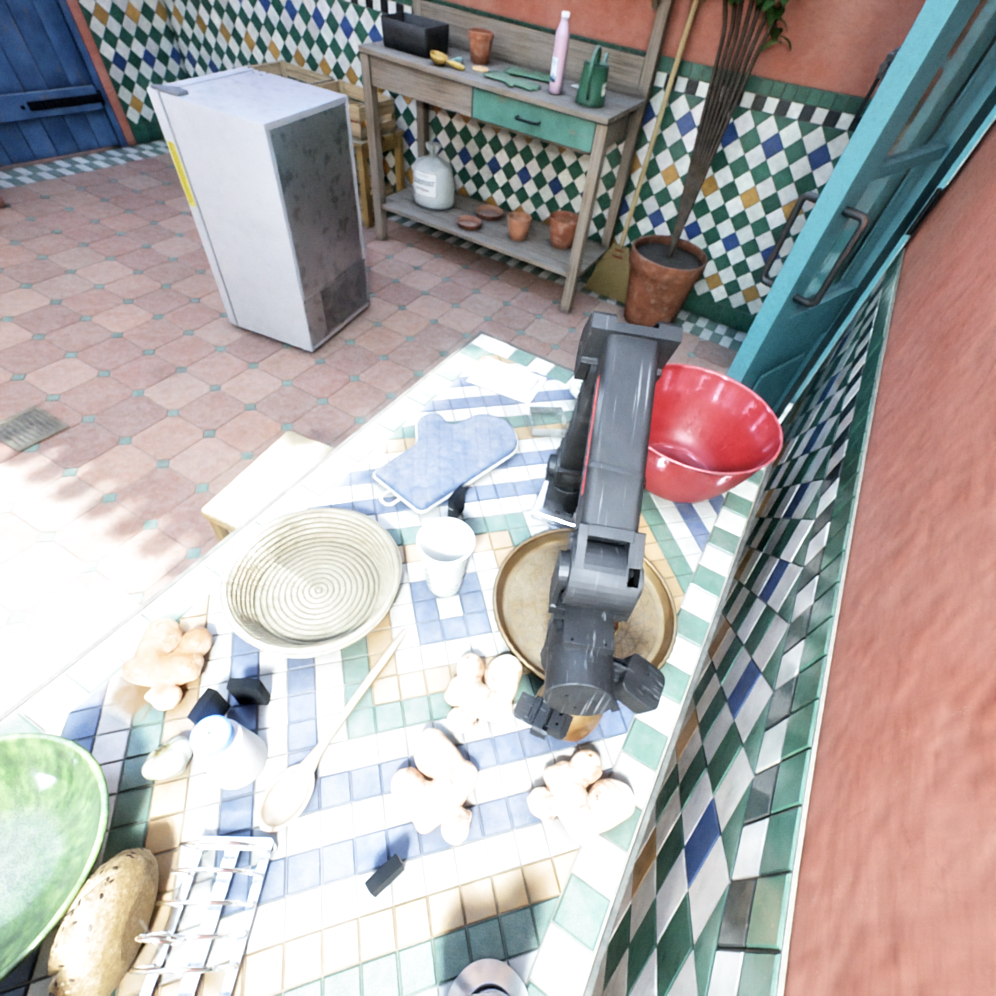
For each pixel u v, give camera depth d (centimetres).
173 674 64.0
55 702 64.3
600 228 290.2
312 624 72.7
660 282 252.4
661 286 253.9
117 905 46.5
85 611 103.9
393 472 90.6
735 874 46.0
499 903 55.8
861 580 52.4
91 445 189.0
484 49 245.4
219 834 57.3
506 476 95.8
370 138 274.7
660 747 67.6
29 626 145.7
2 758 54.2
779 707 54.1
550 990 51.9
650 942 56.5
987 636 32.4
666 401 101.7
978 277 65.6
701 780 66.1
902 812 31.9
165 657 65.2
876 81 194.8
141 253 275.9
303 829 58.2
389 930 53.5
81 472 180.9
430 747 61.4
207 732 53.5
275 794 59.5
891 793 33.5
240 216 198.4
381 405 218.3
